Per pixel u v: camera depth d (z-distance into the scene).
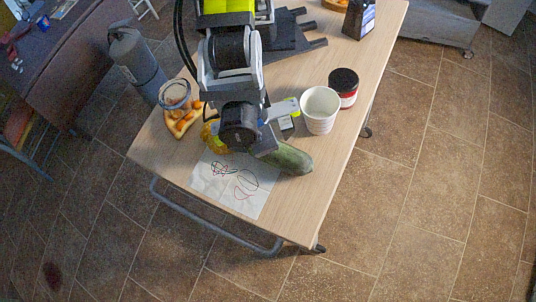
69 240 1.248
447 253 1.362
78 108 1.272
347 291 1.280
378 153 1.581
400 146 1.603
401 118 1.677
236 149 0.541
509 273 1.305
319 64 0.707
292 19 0.728
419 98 1.744
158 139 0.609
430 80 1.809
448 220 1.436
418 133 1.641
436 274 1.317
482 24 2.129
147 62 1.269
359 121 0.644
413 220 1.434
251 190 0.571
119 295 1.164
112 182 1.437
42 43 0.981
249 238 1.368
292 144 0.615
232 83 0.360
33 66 0.906
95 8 1.114
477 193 1.503
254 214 0.551
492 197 1.492
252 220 0.546
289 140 0.619
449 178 1.534
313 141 0.620
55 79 1.026
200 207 1.418
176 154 0.596
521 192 1.508
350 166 1.544
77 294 1.112
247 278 1.285
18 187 1.335
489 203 1.477
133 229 1.335
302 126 0.634
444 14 1.572
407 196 1.486
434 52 1.923
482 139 1.645
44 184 1.378
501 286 1.276
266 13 0.569
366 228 1.412
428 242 1.387
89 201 1.372
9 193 1.300
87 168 1.460
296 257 1.342
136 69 1.228
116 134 1.571
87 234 1.284
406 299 1.265
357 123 0.642
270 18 0.625
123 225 1.337
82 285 1.144
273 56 0.681
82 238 1.269
